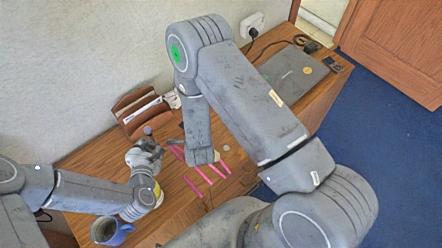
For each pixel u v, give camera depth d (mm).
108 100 932
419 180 1731
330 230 298
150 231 823
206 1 929
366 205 334
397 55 1978
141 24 813
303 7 2556
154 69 983
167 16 859
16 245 323
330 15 2373
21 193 424
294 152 341
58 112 825
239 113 369
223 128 1020
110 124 1022
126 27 785
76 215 848
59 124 858
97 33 737
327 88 1124
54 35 663
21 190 422
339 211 309
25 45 634
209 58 393
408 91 2058
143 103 972
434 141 1884
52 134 866
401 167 1779
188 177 916
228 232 491
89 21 699
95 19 706
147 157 723
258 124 355
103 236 805
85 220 840
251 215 511
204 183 905
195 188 894
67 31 678
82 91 833
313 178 331
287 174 337
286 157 342
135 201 596
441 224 1585
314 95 1104
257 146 366
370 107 2042
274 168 349
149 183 667
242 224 494
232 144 983
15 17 582
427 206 1642
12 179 393
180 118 1044
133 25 797
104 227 809
